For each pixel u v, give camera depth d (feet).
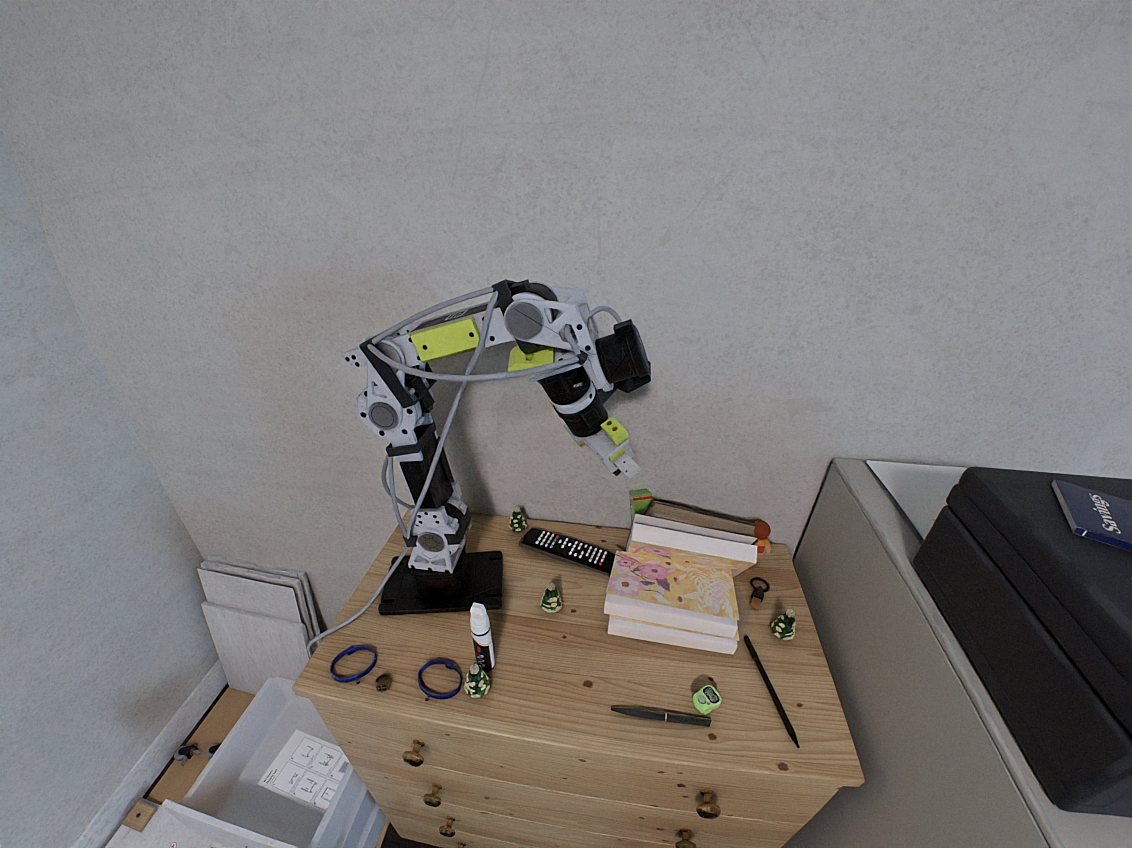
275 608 3.969
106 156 2.328
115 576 3.364
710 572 2.420
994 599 1.293
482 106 1.956
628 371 1.687
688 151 1.916
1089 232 1.732
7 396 2.561
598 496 2.978
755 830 2.123
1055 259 1.819
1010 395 2.173
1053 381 2.090
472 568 2.678
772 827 2.076
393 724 2.095
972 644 1.357
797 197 1.928
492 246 2.276
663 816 2.174
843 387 2.329
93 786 3.111
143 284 2.739
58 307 2.820
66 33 1.999
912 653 1.618
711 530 2.348
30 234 2.583
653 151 1.940
